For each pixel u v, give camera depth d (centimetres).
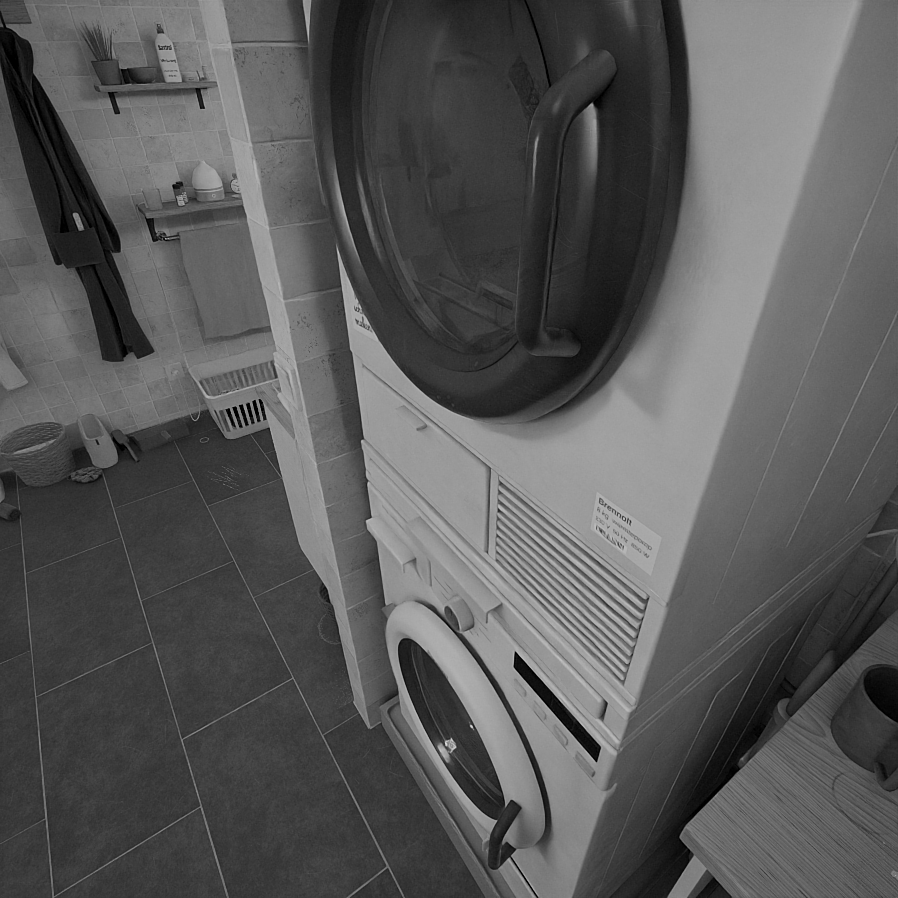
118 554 215.5
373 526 99.5
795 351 37.1
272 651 179.8
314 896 127.7
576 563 56.1
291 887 129.1
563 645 63.0
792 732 66.7
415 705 116.4
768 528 52.9
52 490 247.6
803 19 25.4
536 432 53.6
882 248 36.8
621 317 37.2
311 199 80.1
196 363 287.1
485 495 66.3
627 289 35.6
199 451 270.3
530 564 63.9
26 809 143.2
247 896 127.8
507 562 69.0
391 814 141.1
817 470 53.4
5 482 252.6
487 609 70.4
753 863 56.1
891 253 38.4
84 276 230.7
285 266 82.6
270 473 255.5
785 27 26.0
